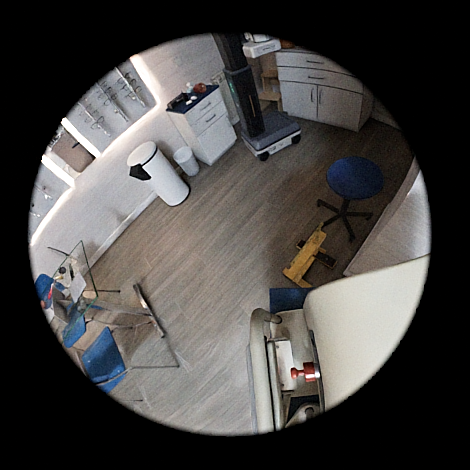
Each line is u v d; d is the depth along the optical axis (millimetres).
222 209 1879
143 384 1305
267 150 1958
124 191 2044
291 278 1002
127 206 2168
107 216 2052
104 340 1109
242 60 1231
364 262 925
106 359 1045
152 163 1643
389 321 156
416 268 165
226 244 1664
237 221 1743
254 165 2021
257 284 1400
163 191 1925
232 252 1604
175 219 2049
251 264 1492
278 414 185
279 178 1813
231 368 1181
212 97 1720
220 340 1297
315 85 1612
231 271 1524
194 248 1768
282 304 628
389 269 177
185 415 1102
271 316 349
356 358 164
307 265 1304
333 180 1014
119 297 1808
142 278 1818
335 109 1674
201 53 1706
